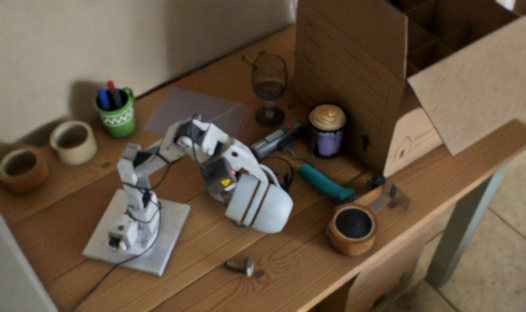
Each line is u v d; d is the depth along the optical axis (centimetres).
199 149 90.0
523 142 136.0
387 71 108.5
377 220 116.1
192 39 146.9
